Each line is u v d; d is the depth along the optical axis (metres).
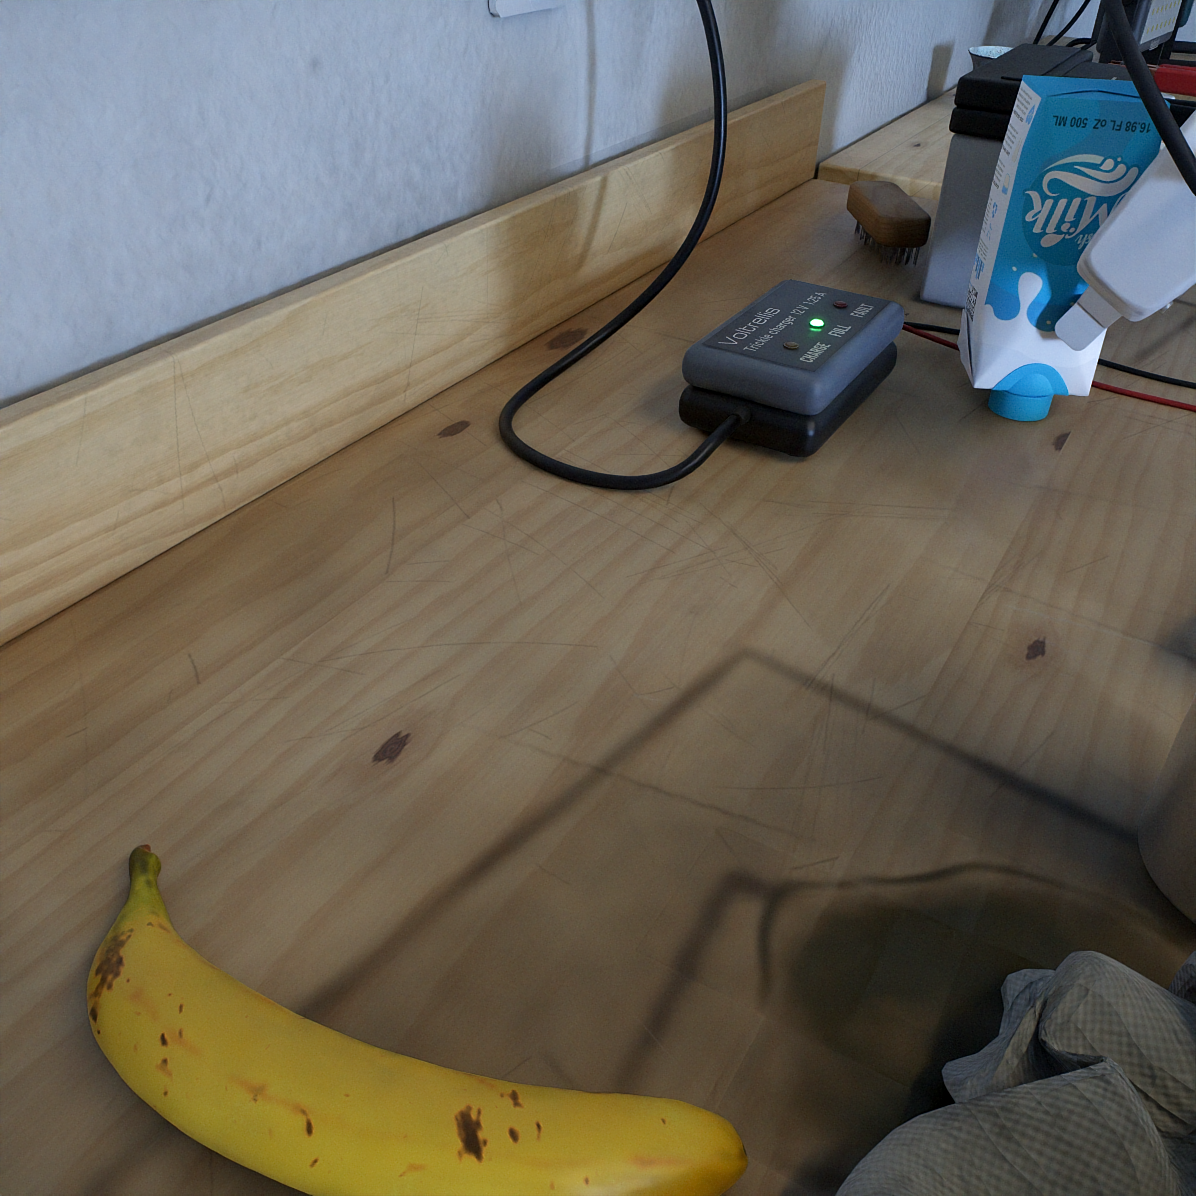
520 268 0.594
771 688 0.384
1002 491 0.503
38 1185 0.239
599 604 0.421
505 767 0.348
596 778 0.345
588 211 0.635
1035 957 0.295
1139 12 1.150
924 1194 0.226
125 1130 0.250
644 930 0.299
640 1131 0.228
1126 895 0.314
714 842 0.325
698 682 0.385
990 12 1.330
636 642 0.403
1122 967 0.259
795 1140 0.253
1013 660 0.401
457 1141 0.222
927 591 0.435
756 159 0.817
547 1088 0.239
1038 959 0.295
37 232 0.373
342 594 0.421
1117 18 0.388
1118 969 0.256
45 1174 0.241
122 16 0.375
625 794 0.340
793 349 0.515
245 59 0.423
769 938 0.298
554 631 0.406
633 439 0.533
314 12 0.445
